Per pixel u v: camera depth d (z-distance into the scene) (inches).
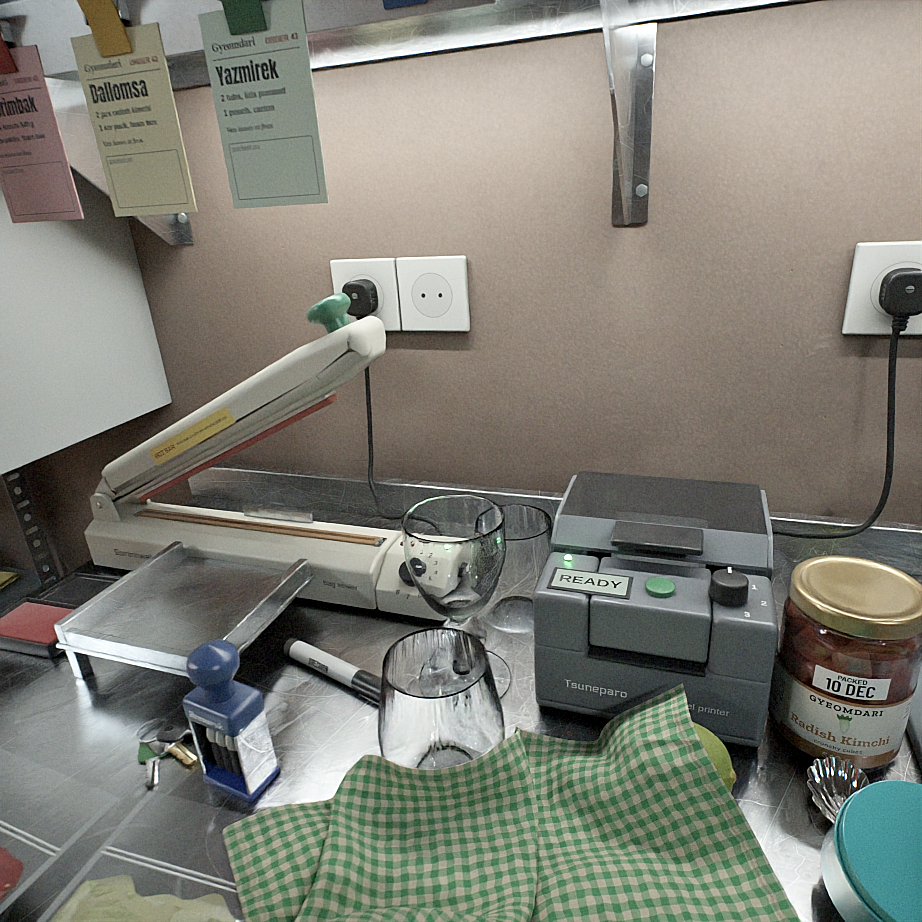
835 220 23.76
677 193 25.08
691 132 24.17
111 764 19.74
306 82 18.15
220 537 28.00
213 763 19.05
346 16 17.17
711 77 23.33
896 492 26.63
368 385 31.77
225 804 18.17
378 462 34.46
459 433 32.21
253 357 34.50
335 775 18.85
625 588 18.84
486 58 25.46
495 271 28.54
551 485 31.65
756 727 18.20
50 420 30.44
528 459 31.51
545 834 16.68
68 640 22.70
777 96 22.92
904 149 22.33
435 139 27.24
